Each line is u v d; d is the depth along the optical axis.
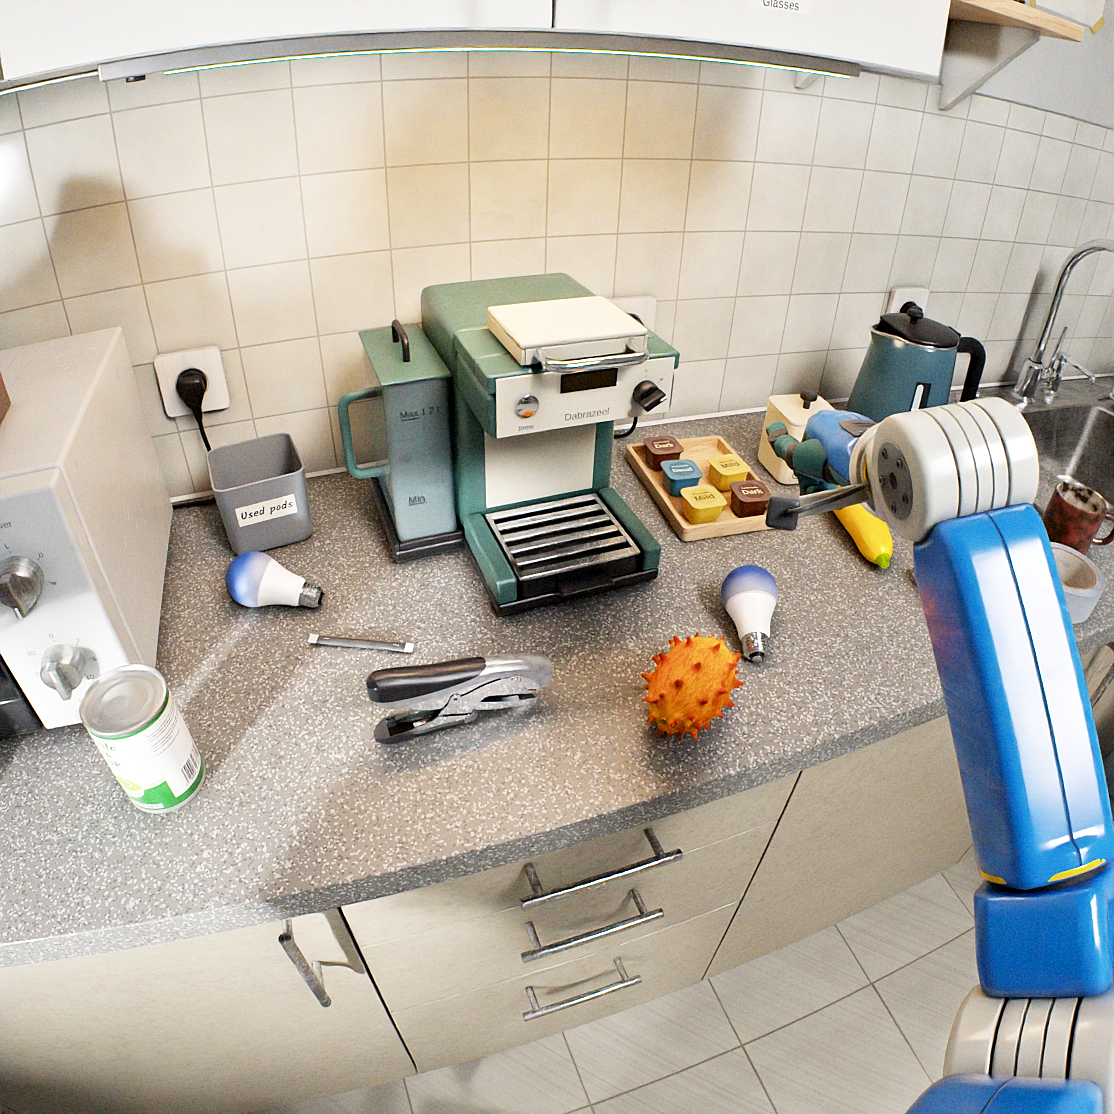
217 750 0.630
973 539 0.333
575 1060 1.186
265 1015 0.736
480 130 0.798
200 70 0.653
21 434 0.544
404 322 0.914
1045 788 0.305
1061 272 1.157
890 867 1.154
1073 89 1.007
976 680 0.326
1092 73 0.997
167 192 0.717
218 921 0.520
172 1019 0.683
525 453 0.824
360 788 0.610
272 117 0.711
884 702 0.703
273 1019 0.748
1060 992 0.278
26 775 0.585
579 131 0.836
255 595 0.752
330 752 0.638
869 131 0.950
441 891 0.673
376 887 0.558
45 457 0.514
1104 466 1.349
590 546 0.805
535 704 0.694
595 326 0.663
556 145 0.838
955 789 1.032
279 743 0.642
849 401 1.050
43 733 0.625
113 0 0.371
